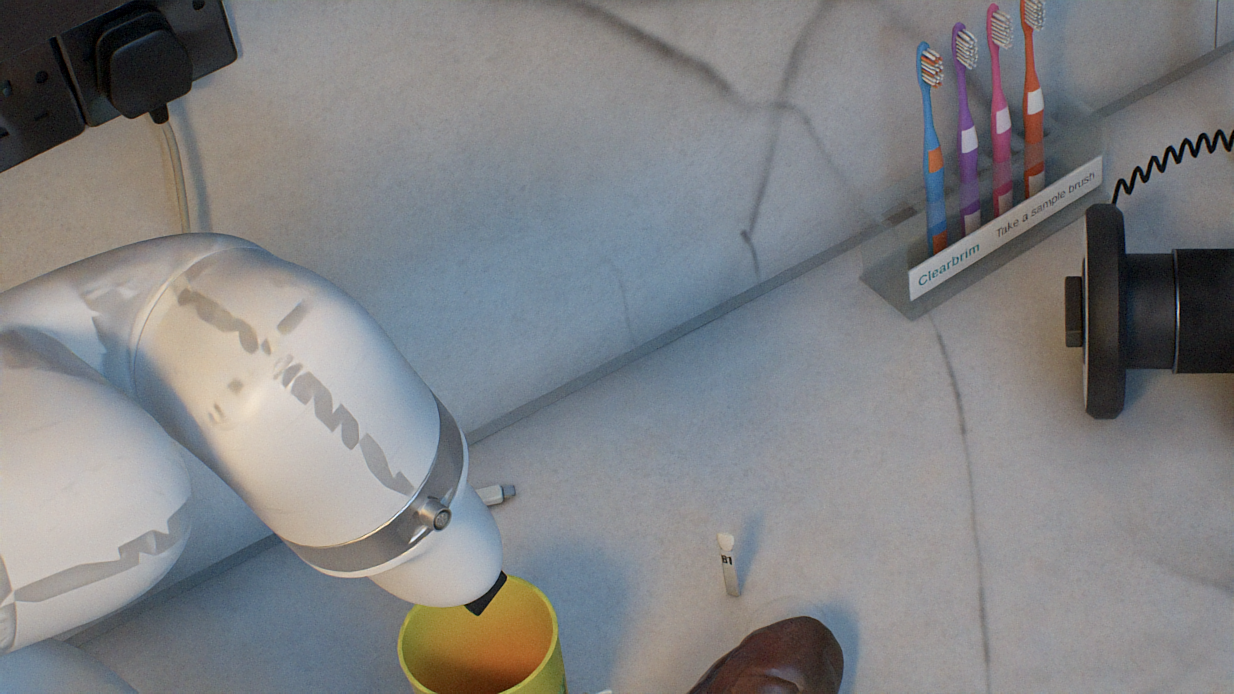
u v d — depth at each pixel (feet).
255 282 2.343
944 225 4.408
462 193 3.945
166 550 2.190
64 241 3.537
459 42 3.743
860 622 3.863
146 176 3.553
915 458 4.129
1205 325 3.905
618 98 4.012
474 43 3.761
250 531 4.149
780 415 4.258
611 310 4.326
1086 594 3.835
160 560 2.190
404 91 3.741
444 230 3.974
